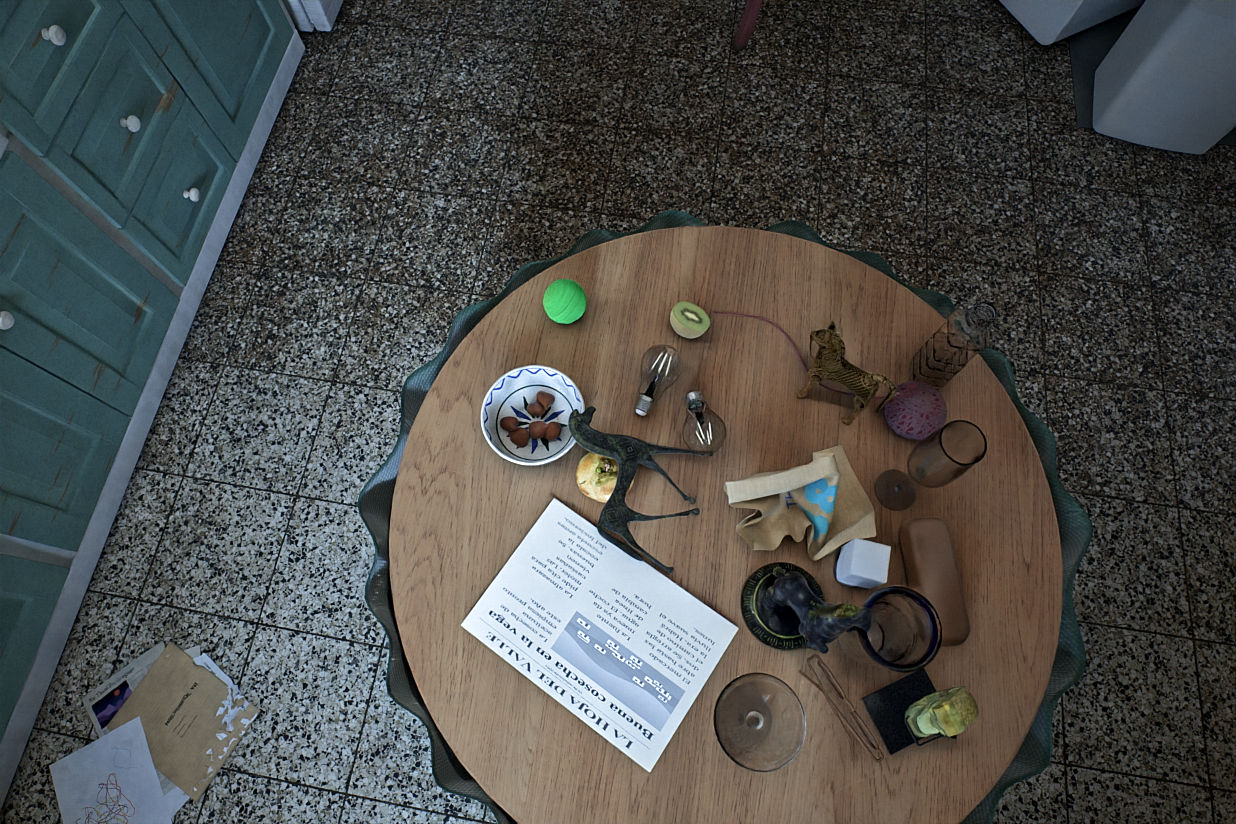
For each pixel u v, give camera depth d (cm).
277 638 166.4
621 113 220.3
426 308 197.1
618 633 93.2
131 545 174.7
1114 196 207.0
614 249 114.6
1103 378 186.7
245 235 206.7
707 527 98.5
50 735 159.3
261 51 206.9
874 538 97.6
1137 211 205.0
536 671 91.7
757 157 213.6
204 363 192.2
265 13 205.2
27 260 140.5
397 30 234.4
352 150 217.0
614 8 236.3
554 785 87.4
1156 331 191.5
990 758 87.6
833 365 94.6
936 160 212.4
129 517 177.3
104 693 162.3
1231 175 209.1
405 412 108.2
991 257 200.2
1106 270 198.2
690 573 96.4
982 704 89.8
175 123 175.7
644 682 91.0
